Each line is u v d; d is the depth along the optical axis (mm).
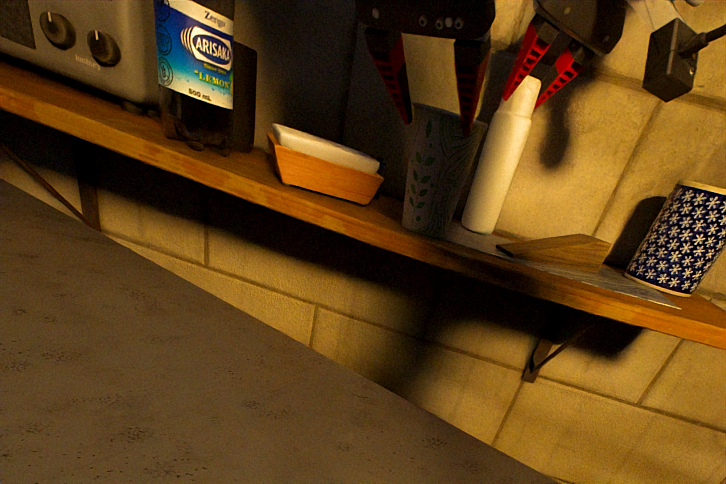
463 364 829
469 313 780
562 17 492
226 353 370
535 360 795
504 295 757
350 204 548
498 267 484
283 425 309
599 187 668
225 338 391
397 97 452
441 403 876
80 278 411
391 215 568
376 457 306
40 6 558
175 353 350
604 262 713
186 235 796
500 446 901
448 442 347
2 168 795
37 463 233
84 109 522
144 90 596
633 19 587
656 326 490
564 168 663
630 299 505
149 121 598
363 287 787
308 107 678
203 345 371
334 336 842
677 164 645
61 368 300
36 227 476
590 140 645
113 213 799
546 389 827
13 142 772
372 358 852
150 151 487
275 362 380
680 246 576
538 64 618
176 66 488
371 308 803
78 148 751
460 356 823
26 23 565
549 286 486
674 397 799
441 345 820
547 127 645
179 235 798
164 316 395
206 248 804
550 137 649
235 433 289
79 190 782
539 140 652
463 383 848
